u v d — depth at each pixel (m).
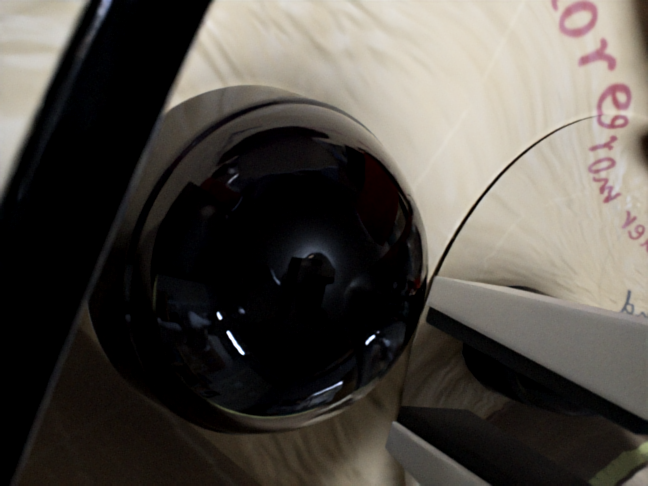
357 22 0.161
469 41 0.176
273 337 0.131
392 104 0.169
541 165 0.185
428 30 0.170
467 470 0.106
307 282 0.131
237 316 0.130
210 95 0.146
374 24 0.163
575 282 0.165
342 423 0.179
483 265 0.177
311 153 0.135
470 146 0.182
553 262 0.169
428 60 0.172
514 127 0.188
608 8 0.196
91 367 0.148
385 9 0.164
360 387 0.144
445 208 0.182
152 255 0.132
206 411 0.140
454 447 0.108
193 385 0.136
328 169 0.135
